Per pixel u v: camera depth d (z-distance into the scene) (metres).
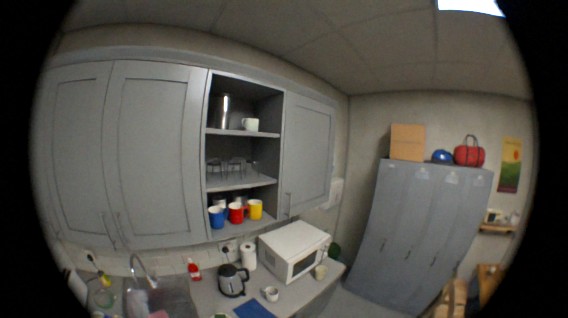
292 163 0.794
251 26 0.688
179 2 0.368
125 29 0.312
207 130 0.510
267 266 0.891
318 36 0.767
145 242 0.322
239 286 0.616
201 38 0.672
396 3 0.319
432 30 0.346
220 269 0.626
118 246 0.228
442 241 0.575
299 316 0.554
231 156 0.872
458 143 0.789
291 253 0.801
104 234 0.193
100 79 0.187
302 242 0.924
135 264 0.413
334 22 0.603
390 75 1.057
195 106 0.460
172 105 0.410
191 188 0.469
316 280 0.770
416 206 0.862
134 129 0.324
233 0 0.458
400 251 0.880
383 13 0.424
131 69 0.273
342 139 1.814
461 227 0.457
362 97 1.723
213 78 0.535
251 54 0.918
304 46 0.899
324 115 0.969
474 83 0.455
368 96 1.656
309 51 0.959
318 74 1.358
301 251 0.824
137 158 0.337
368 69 1.074
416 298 0.511
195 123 0.467
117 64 0.226
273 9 0.547
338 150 1.763
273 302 0.573
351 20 0.554
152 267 0.500
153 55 0.314
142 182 0.349
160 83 0.367
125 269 0.339
